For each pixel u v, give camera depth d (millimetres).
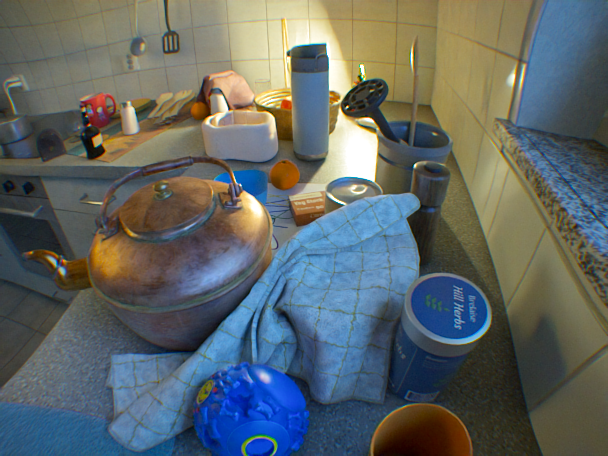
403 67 1049
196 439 278
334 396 297
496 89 465
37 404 290
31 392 301
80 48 1214
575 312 231
